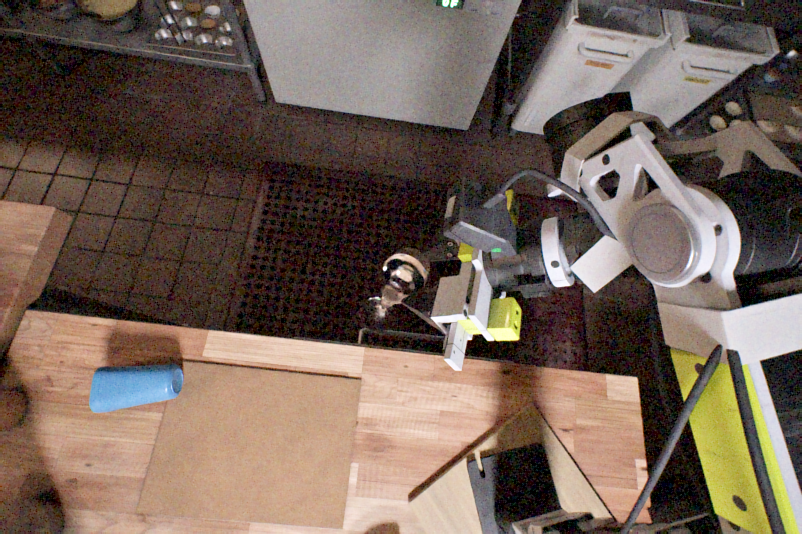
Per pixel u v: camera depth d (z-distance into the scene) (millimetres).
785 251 173
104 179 1610
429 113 1726
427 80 1541
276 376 595
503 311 304
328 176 1703
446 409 608
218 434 562
